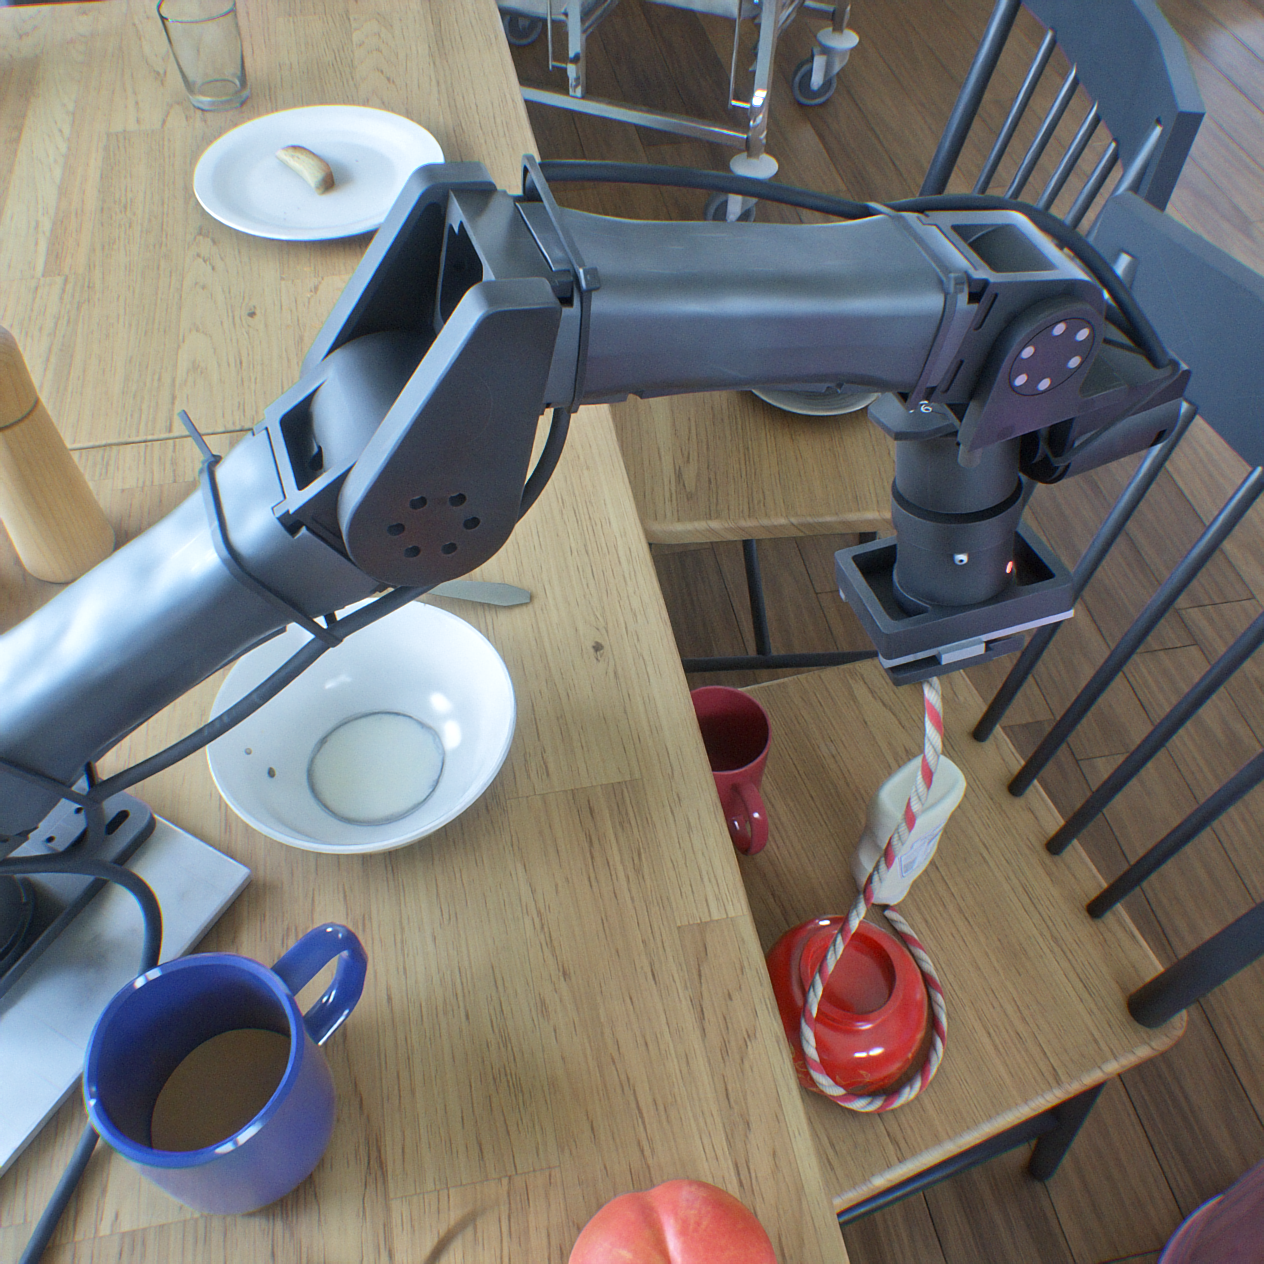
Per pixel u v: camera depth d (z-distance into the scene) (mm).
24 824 473
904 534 565
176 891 585
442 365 361
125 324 884
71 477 683
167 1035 506
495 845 614
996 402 473
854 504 1180
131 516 759
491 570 734
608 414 828
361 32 1185
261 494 412
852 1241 1178
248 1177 461
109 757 645
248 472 421
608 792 635
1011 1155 1232
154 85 1111
